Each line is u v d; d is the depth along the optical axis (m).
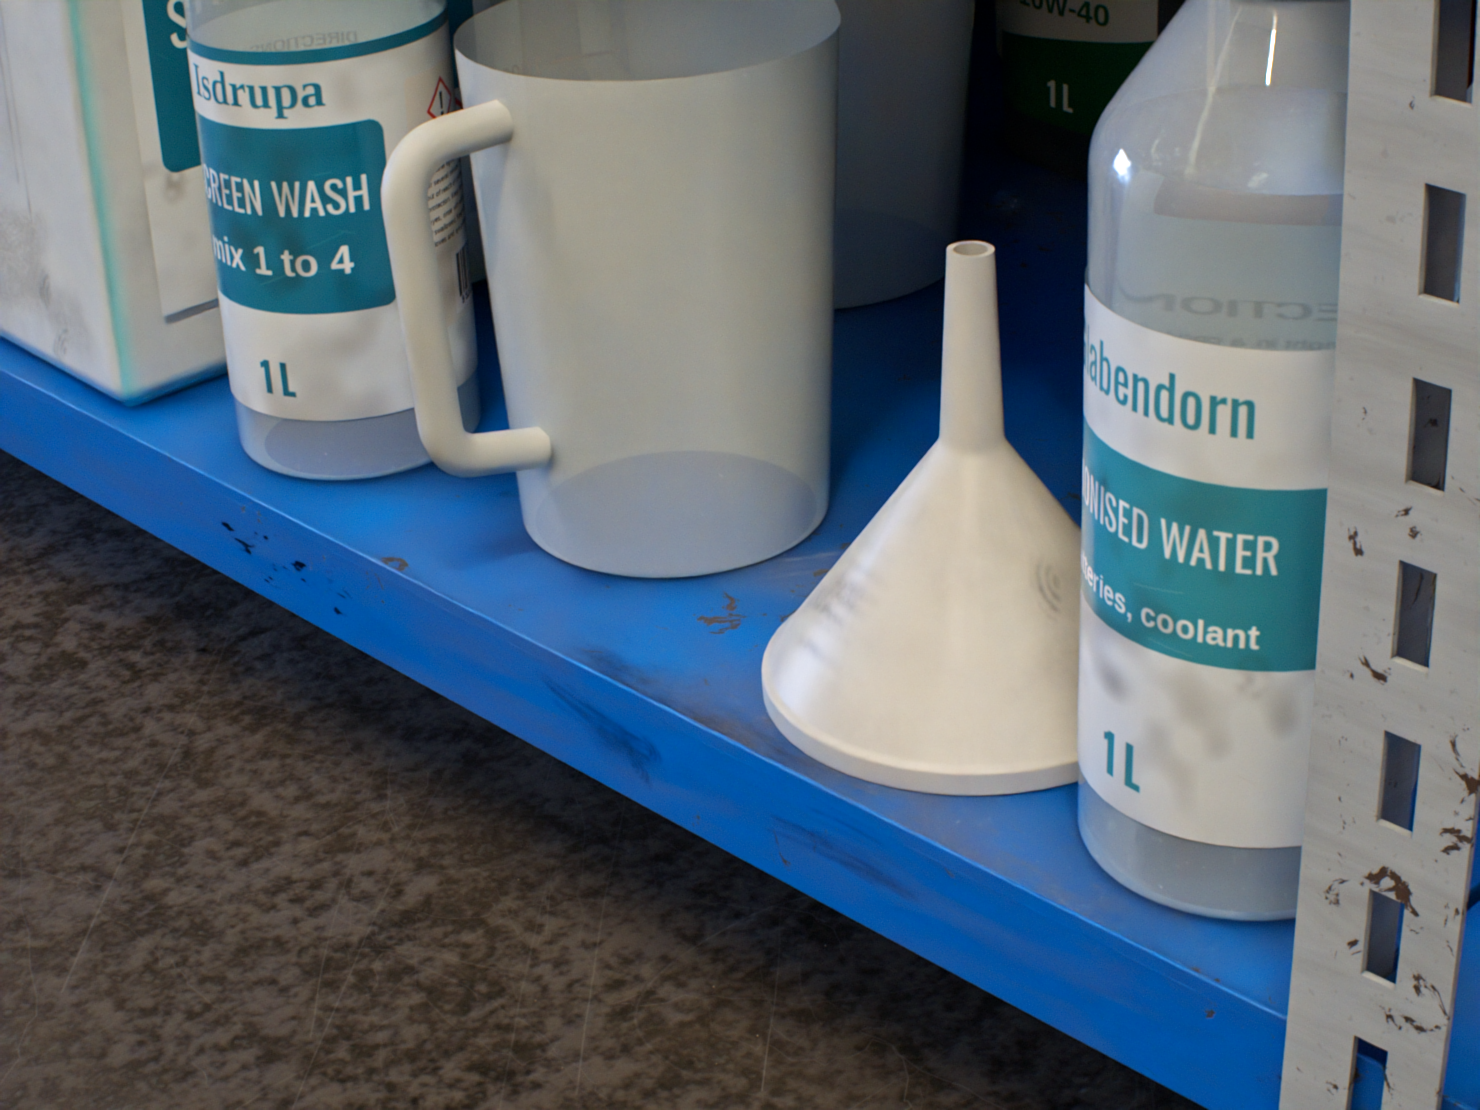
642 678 0.721
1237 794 0.584
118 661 0.996
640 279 0.722
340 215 0.799
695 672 0.723
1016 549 0.666
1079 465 0.828
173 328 0.903
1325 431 0.541
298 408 0.831
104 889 0.856
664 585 0.769
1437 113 0.450
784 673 0.695
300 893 0.849
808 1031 0.771
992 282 0.652
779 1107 0.740
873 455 0.842
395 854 0.867
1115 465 0.570
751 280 0.730
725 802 0.693
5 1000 0.802
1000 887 0.621
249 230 0.807
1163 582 0.570
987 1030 0.767
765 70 0.702
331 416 0.830
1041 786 0.659
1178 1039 0.592
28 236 0.918
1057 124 1.064
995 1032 0.766
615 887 0.844
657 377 0.737
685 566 0.769
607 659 0.732
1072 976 0.612
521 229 0.730
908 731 0.662
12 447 0.955
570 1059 0.765
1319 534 0.552
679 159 0.704
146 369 0.902
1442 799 0.505
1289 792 0.582
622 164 0.705
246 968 0.813
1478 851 0.623
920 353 0.915
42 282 0.922
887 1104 0.739
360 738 0.936
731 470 0.756
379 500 0.831
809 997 0.786
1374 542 0.495
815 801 0.663
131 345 0.894
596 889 0.844
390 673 0.977
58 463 0.929
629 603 0.760
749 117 0.706
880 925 0.661
